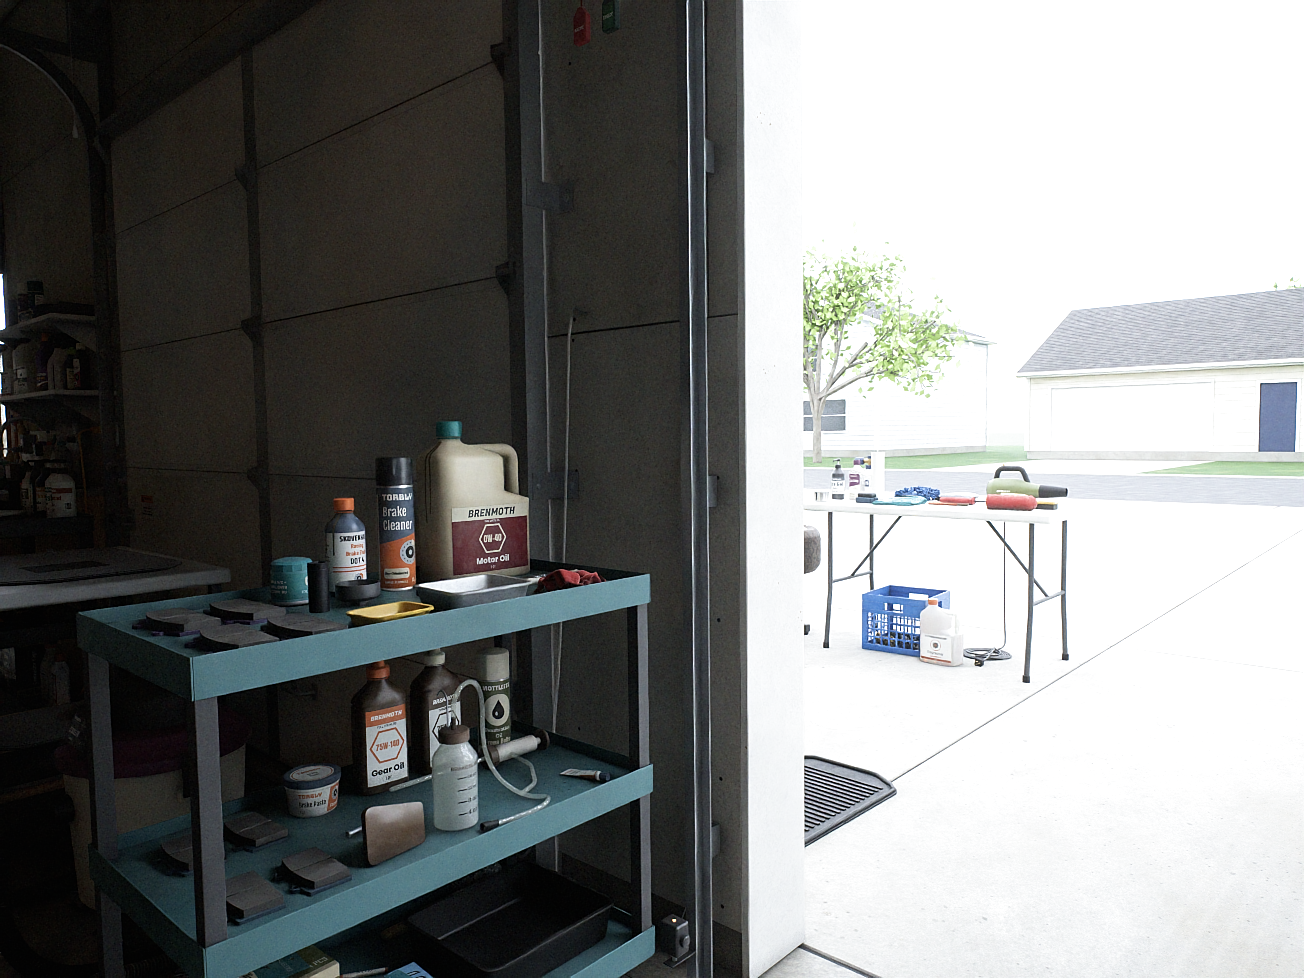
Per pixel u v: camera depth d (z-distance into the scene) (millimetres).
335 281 2603
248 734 2120
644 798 1641
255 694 3115
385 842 1334
